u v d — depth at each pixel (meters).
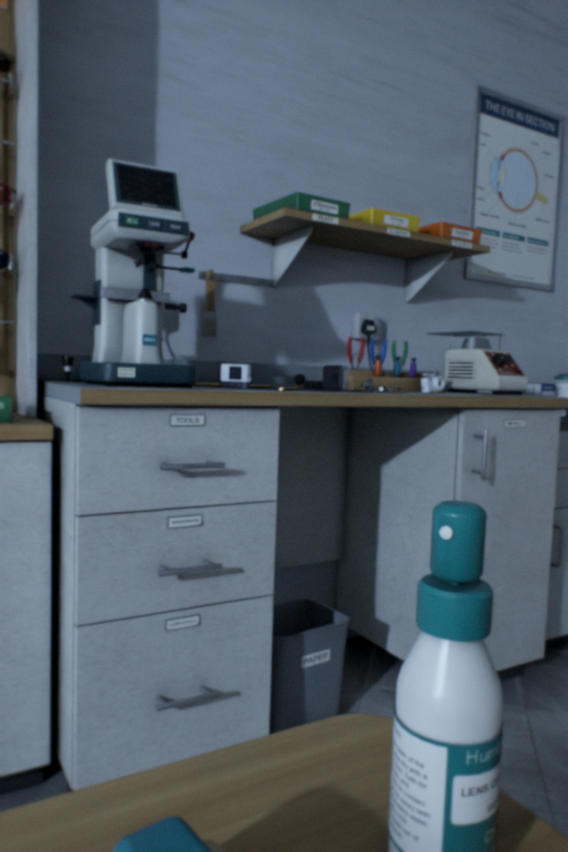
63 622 1.338
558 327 2.733
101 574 1.262
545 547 1.939
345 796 0.255
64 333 1.725
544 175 2.601
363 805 0.250
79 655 1.253
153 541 1.310
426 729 0.201
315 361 2.133
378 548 2.033
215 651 1.403
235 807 0.247
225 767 0.271
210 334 1.904
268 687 1.481
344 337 2.184
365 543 2.091
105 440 1.243
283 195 2.021
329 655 1.680
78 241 1.723
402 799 0.209
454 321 2.431
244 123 1.934
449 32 2.299
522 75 2.500
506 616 1.876
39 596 1.322
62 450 1.329
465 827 0.200
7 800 1.371
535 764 1.567
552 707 1.847
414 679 0.207
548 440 1.903
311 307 2.108
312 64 2.033
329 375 1.589
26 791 1.402
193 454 1.338
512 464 1.833
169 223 1.345
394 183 2.234
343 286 2.164
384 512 2.006
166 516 1.319
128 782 0.259
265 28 1.942
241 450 1.393
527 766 1.557
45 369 1.693
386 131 2.198
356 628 2.137
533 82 2.533
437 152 2.319
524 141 2.527
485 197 2.448
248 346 2.004
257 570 1.439
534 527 1.905
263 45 1.943
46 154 1.665
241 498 1.403
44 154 1.662
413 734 0.204
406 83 2.223
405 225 1.940
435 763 0.200
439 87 2.298
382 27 2.154
